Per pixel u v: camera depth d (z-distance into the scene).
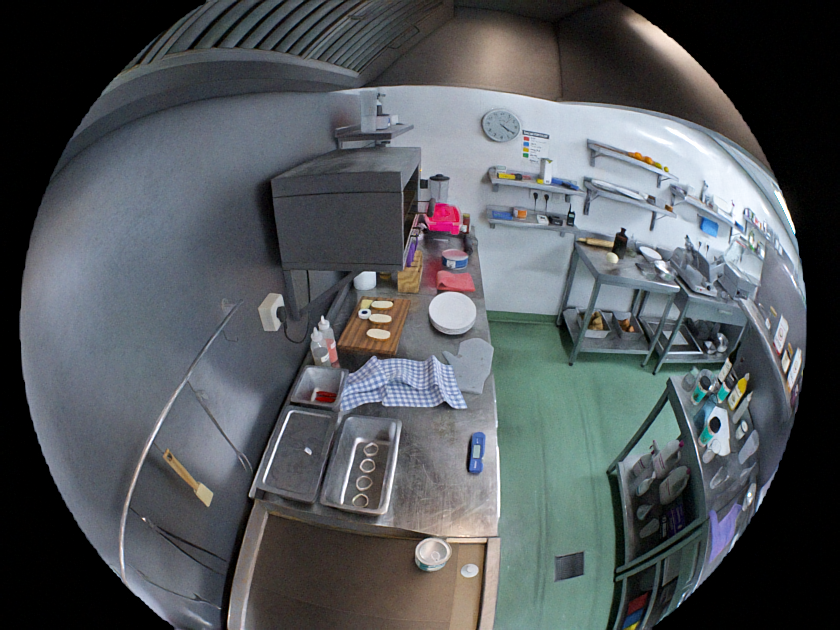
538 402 2.309
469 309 1.583
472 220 2.565
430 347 1.426
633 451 1.854
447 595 0.616
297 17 0.290
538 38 0.837
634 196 2.021
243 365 0.859
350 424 1.017
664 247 2.389
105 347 0.344
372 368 1.276
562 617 0.931
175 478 0.504
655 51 0.233
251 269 0.869
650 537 1.116
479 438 1.034
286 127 0.891
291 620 0.492
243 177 0.736
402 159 0.972
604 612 0.834
